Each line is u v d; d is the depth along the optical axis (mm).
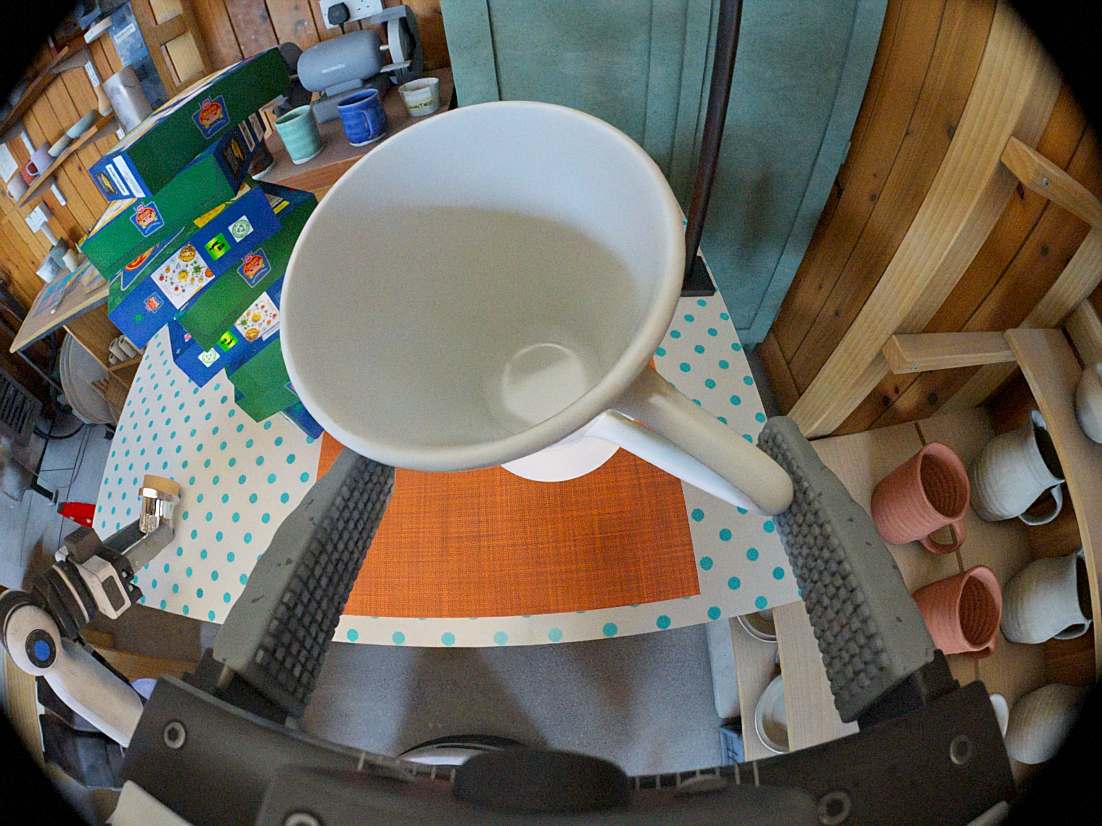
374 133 621
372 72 704
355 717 906
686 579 331
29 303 1055
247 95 194
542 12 496
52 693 453
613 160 92
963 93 343
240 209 212
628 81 614
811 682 483
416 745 786
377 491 109
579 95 637
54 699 445
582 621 322
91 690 183
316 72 651
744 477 84
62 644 178
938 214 207
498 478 385
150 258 195
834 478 81
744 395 412
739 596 320
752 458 84
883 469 430
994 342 283
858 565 62
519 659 988
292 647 65
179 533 366
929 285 239
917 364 285
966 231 189
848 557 64
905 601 53
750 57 551
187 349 249
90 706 175
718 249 973
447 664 986
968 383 481
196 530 368
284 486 392
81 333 901
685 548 344
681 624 314
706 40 519
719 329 454
